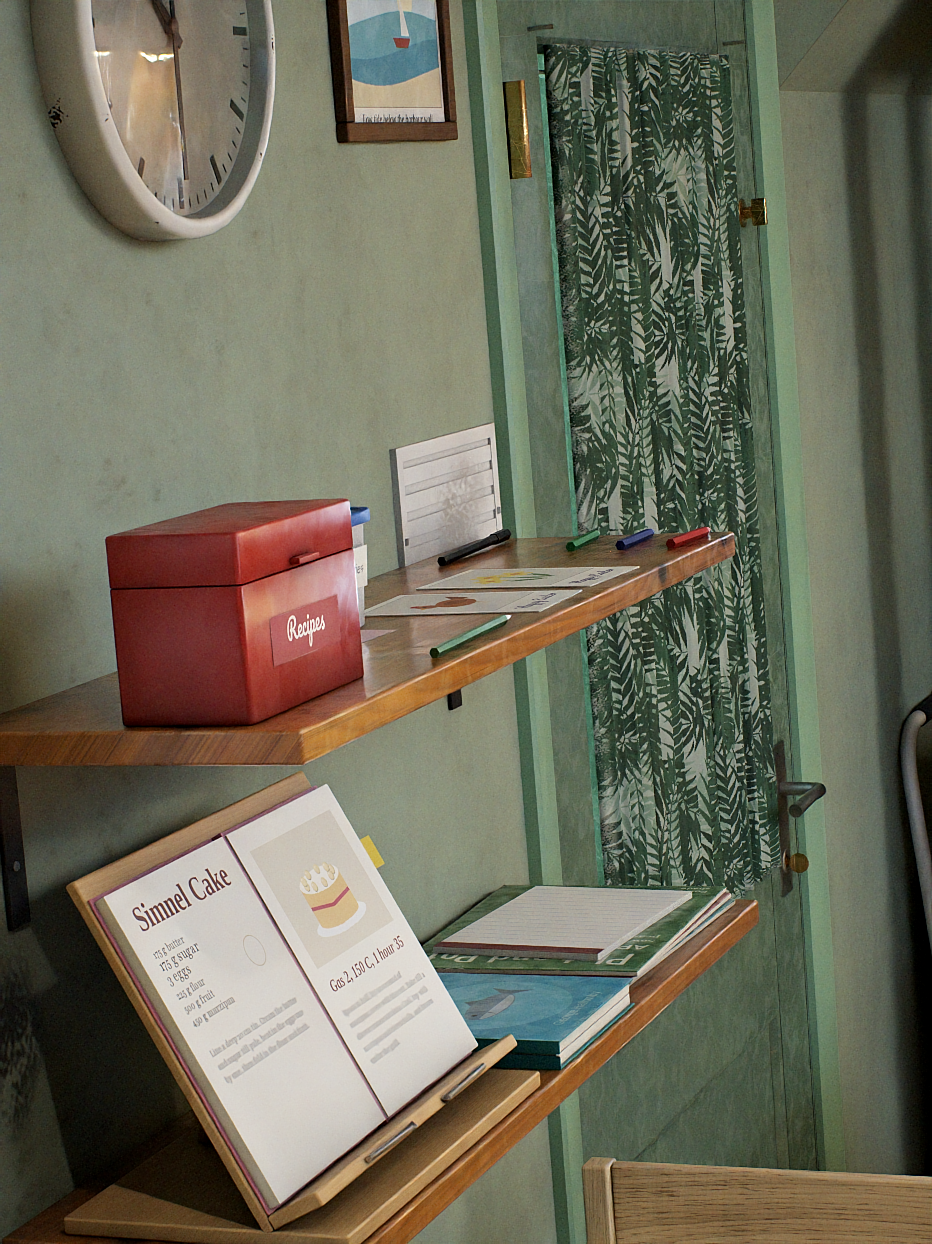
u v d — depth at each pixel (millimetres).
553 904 2551
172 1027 1814
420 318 2541
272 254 2270
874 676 3994
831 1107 3693
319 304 2348
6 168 1903
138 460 2062
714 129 3321
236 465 2205
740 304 3385
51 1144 1930
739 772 3354
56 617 1951
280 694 1791
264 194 2259
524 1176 2730
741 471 3380
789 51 3594
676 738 3141
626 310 3012
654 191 3098
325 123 2366
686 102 3217
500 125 2681
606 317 2947
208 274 2168
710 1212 2500
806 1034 3643
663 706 3102
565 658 2863
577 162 2888
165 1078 2080
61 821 1952
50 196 1955
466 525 2620
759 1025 3455
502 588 2293
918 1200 2429
